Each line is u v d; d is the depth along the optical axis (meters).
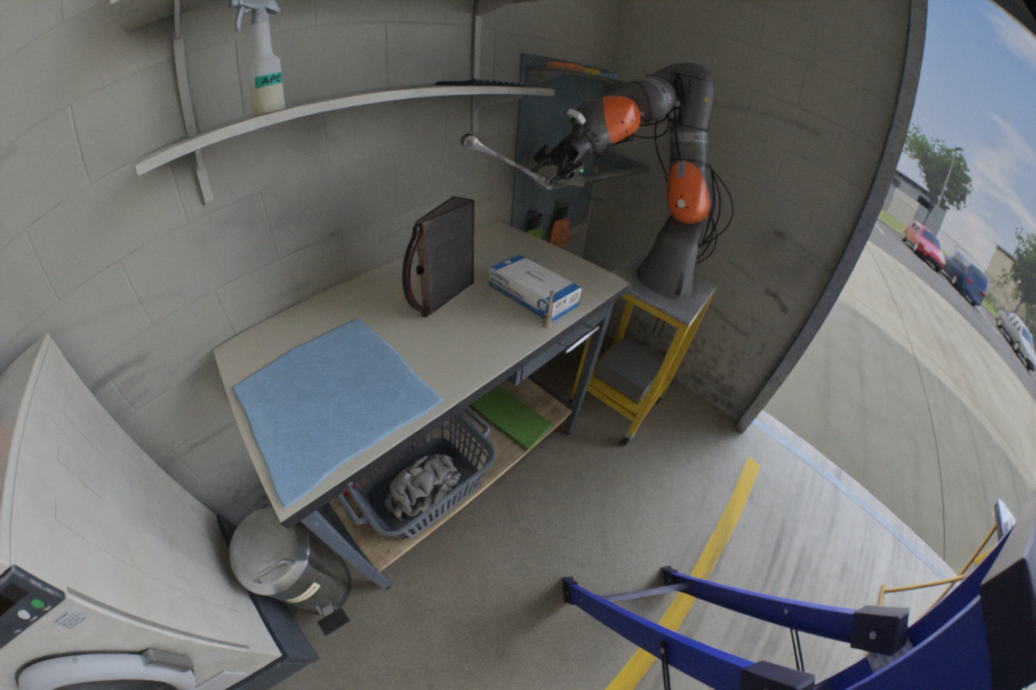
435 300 0.936
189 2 0.268
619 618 0.741
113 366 0.594
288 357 0.805
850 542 1.158
